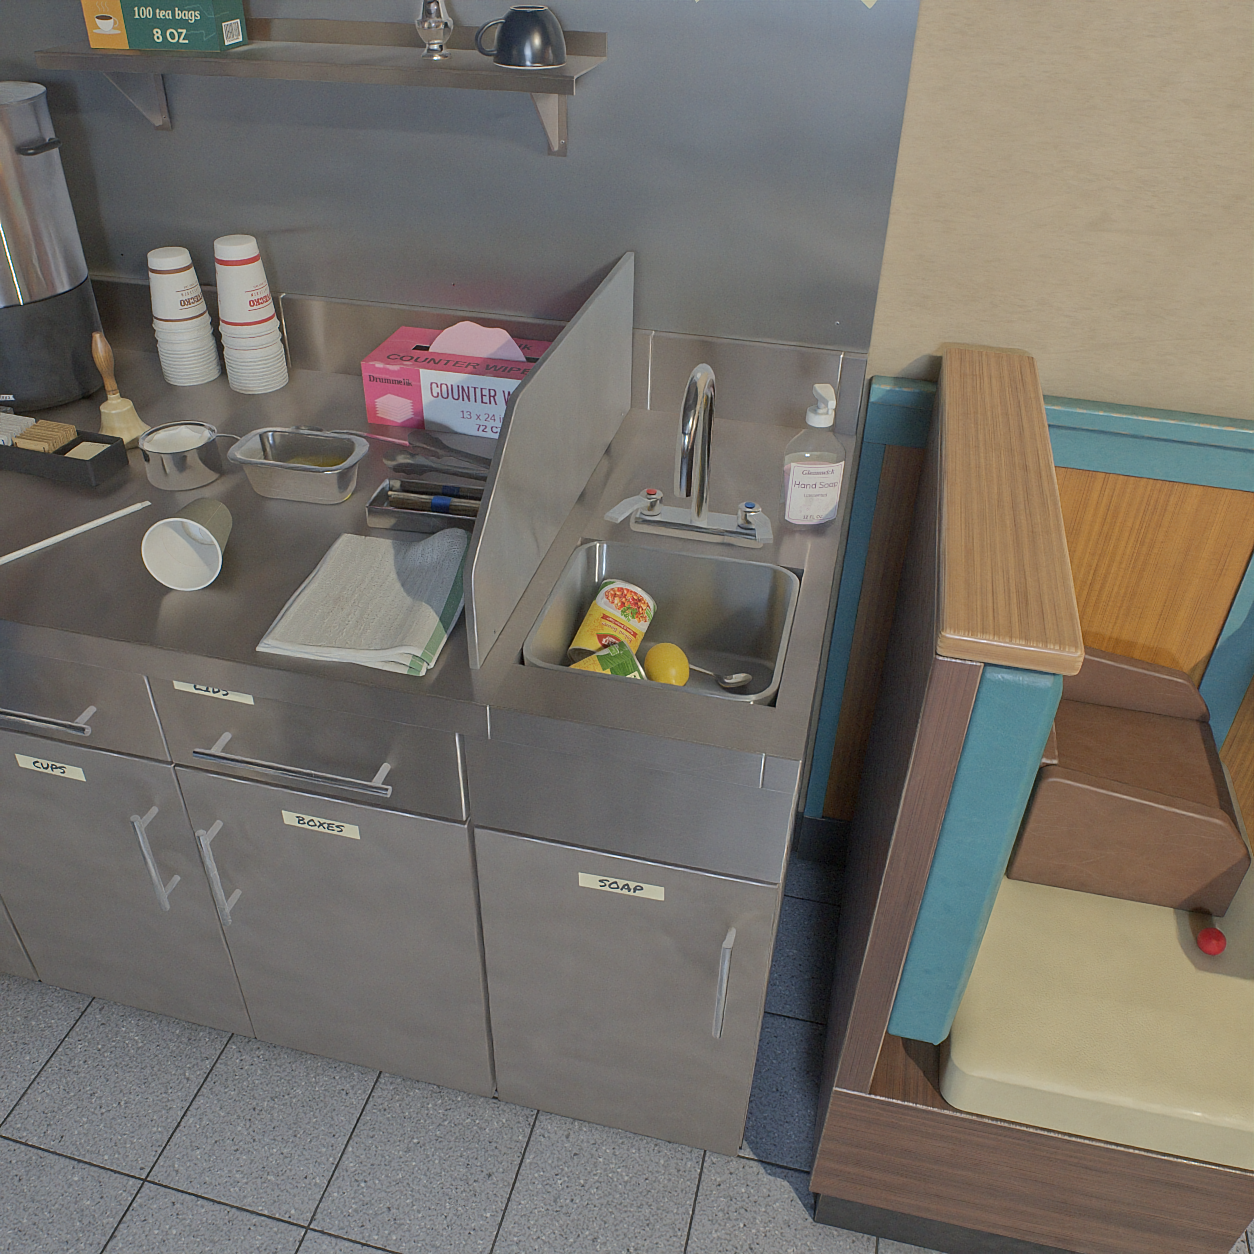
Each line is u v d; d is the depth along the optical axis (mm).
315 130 1592
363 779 1267
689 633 1420
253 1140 1674
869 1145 1428
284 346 1790
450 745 1201
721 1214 1597
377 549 1327
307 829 1345
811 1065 1800
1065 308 1486
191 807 1377
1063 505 1634
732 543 1371
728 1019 1356
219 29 1428
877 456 1654
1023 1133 1338
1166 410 1523
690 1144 1539
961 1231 1512
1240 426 1486
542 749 1171
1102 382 1530
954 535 1093
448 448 1532
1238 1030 1330
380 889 1377
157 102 1610
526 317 1680
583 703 1121
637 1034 1420
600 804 1197
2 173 1477
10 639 1235
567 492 1405
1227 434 1488
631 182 1528
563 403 1321
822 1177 1497
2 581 1283
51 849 1511
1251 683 1723
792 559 1353
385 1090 1749
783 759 1060
